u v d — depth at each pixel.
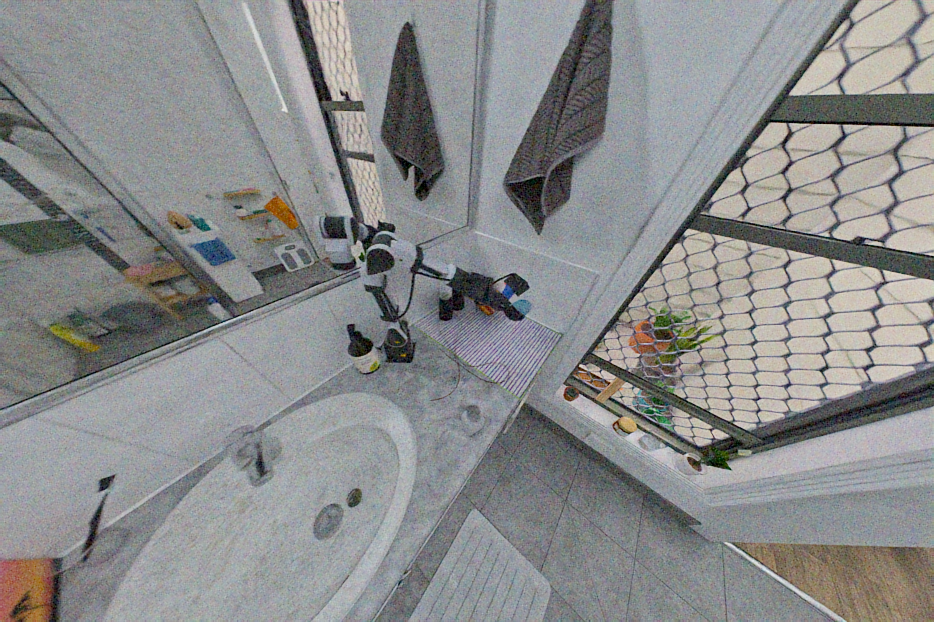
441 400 0.643
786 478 0.636
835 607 0.844
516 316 0.633
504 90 0.581
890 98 0.348
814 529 0.668
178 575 0.376
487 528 0.966
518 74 0.546
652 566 0.906
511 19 0.503
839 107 0.375
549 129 0.502
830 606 0.845
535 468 1.149
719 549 0.950
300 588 0.441
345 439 0.595
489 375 0.712
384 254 0.453
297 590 0.439
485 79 0.595
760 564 0.920
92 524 0.369
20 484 0.323
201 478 0.485
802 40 0.317
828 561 0.936
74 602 0.359
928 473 0.455
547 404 1.200
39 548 0.370
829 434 0.599
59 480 0.351
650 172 0.491
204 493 0.455
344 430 0.575
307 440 0.537
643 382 0.874
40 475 0.334
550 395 1.132
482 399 0.650
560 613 0.809
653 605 0.831
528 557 0.911
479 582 0.851
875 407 0.527
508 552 0.914
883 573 0.916
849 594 0.870
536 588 0.845
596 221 0.605
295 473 0.541
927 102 0.334
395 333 0.629
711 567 0.910
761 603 0.844
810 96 0.385
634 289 0.716
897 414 0.507
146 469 0.433
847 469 0.538
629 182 0.521
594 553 0.927
